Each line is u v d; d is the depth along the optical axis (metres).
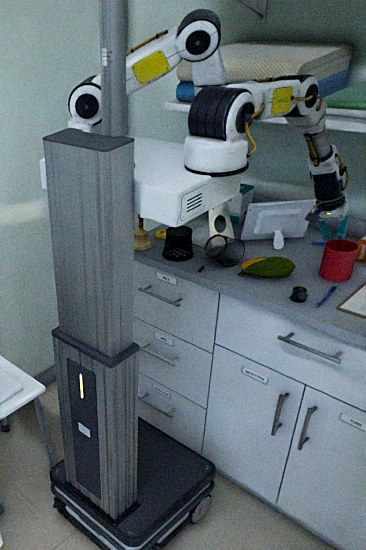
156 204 1.124
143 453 1.928
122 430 1.509
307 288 1.545
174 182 1.113
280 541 1.848
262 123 1.850
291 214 1.705
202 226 1.943
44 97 1.996
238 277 1.641
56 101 2.036
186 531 1.925
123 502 1.692
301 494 1.761
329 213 1.488
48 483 2.179
